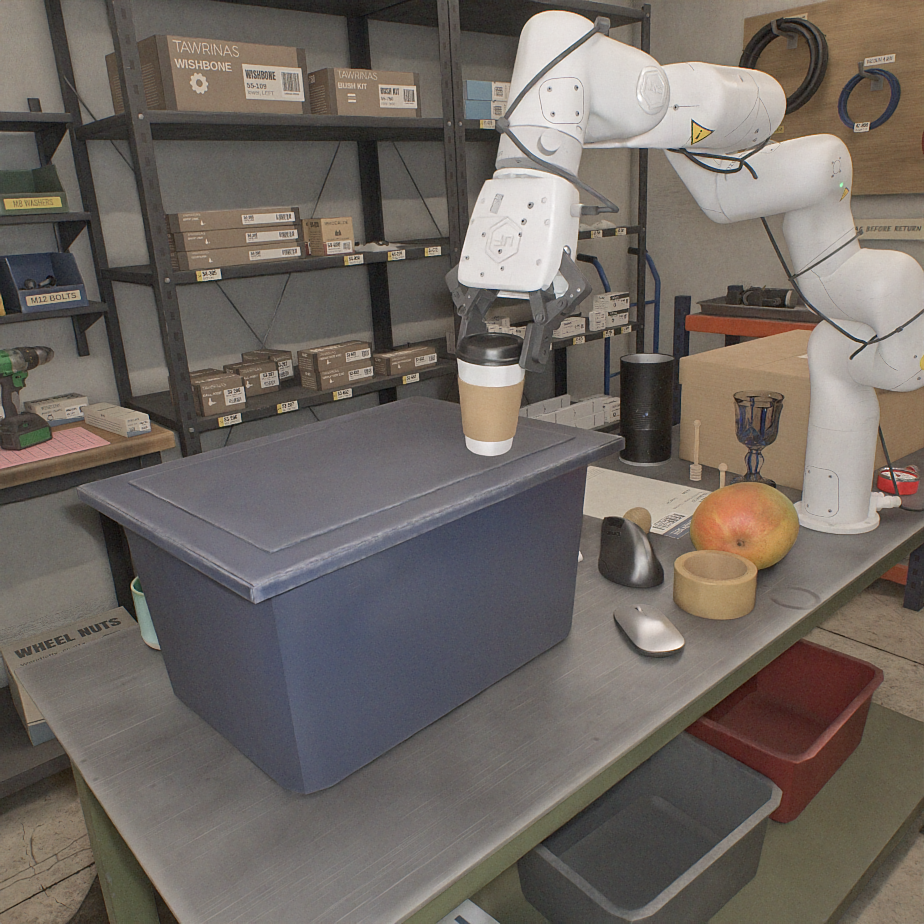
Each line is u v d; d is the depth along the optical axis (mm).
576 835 1494
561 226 692
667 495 1379
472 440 750
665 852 1473
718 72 838
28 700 1968
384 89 2228
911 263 1015
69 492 2303
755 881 1406
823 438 1183
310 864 647
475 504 737
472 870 663
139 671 934
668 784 1577
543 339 708
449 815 691
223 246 2023
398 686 756
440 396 3164
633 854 1472
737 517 1041
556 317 701
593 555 1168
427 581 747
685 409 1524
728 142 899
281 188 2546
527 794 710
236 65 1945
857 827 1511
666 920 1226
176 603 774
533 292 707
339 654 690
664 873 1428
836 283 1059
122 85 1782
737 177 1009
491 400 719
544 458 830
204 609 724
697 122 849
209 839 678
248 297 2546
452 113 2362
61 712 864
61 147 2114
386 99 2238
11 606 2261
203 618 733
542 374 3532
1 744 2015
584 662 904
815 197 976
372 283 2828
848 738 1649
